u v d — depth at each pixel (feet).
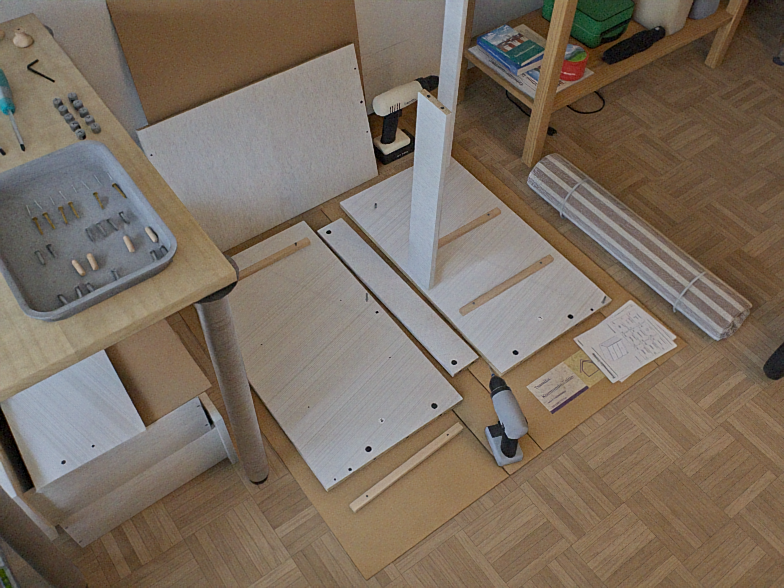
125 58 5.521
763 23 9.109
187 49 5.758
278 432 5.689
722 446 5.729
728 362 6.184
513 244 6.801
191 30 5.696
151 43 5.568
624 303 6.498
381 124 7.799
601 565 5.169
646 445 5.718
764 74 8.506
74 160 3.963
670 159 7.628
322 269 6.575
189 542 5.195
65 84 4.407
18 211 3.788
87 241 3.681
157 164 6.028
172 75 5.800
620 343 6.240
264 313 6.279
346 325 6.226
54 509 4.652
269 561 5.131
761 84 8.396
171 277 3.573
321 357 6.035
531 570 5.137
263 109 6.351
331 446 5.574
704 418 5.868
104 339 3.377
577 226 7.047
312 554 5.167
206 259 3.644
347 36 6.557
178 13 5.567
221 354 4.081
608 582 5.102
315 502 5.369
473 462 5.581
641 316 6.411
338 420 5.703
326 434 5.631
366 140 7.102
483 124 7.880
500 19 7.905
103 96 5.704
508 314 6.333
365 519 5.303
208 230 6.554
